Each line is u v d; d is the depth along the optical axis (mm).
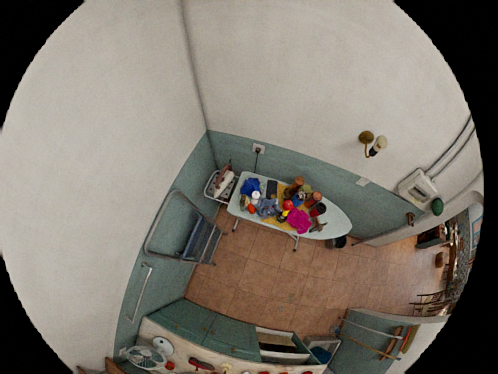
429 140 293
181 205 988
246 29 354
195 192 1145
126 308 539
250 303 1479
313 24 250
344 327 1105
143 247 676
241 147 1050
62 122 166
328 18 198
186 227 1161
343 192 1033
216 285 1585
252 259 1717
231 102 732
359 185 882
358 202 1050
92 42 107
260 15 282
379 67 255
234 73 567
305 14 223
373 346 467
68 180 239
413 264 1322
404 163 519
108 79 246
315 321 1296
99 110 273
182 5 247
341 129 612
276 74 511
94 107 251
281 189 1134
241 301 1494
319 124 652
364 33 173
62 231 226
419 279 1113
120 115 358
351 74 359
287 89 559
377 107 405
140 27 207
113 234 462
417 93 199
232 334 967
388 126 438
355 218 1292
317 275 1577
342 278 1516
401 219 918
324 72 414
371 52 225
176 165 797
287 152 927
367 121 493
